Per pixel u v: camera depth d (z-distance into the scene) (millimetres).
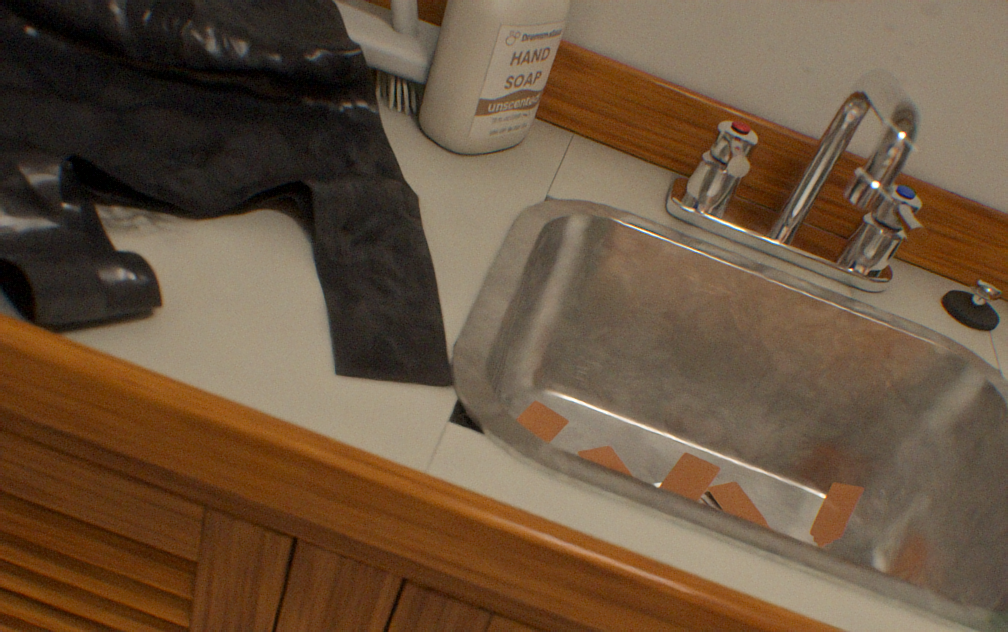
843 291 692
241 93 636
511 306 572
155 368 445
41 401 433
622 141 742
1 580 561
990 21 647
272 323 491
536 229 622
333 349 490
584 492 469
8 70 575
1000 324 728
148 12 593
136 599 546
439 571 472
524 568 434
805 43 679
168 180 535
